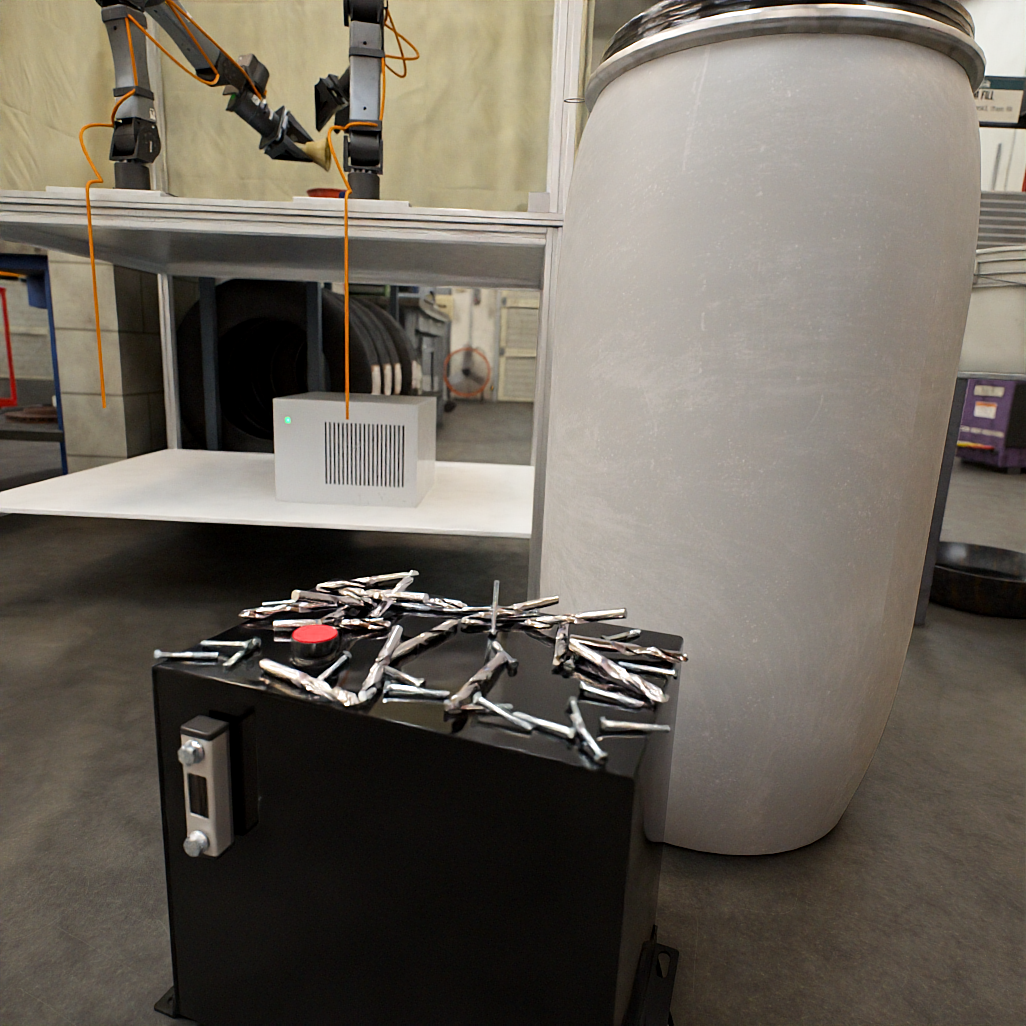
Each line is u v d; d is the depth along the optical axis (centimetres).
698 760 82.6
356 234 134.8
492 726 49.1
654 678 57.7
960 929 78.1
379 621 64.8
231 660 56.3
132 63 136.7
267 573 188.4
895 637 82.7
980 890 84.2
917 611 171.7
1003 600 177.6
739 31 69.5
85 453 235.9
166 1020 63.5
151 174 223.6
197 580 180.4
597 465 82.9
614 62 78.8
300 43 219.2
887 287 69.9
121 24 135.8
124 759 102.5
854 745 84.5
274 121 170.7
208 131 225.8
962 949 75.4
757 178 68.7
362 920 53.8
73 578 177.7
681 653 60.7
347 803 52.2
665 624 79.9
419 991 53.3
